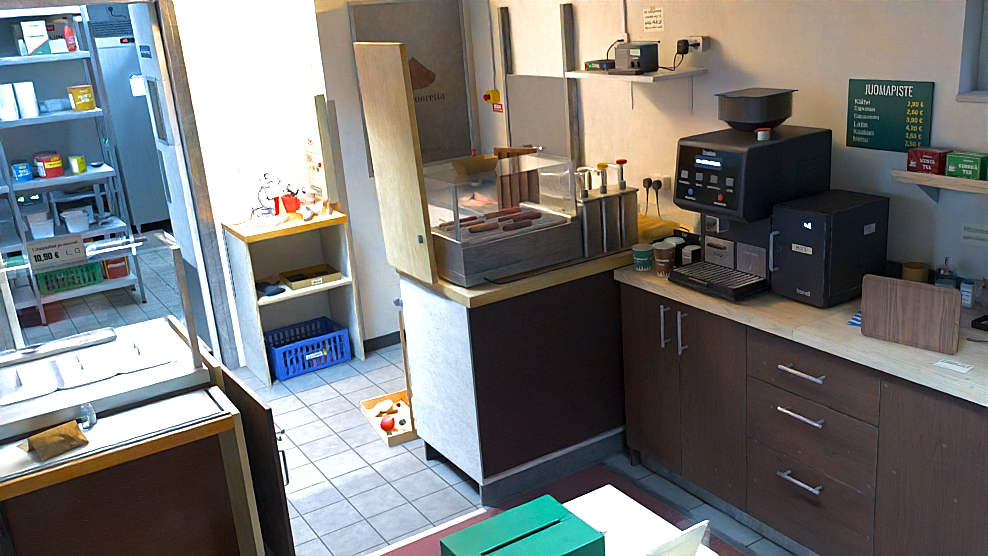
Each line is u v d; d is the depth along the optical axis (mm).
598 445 3982
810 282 3034
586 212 3680
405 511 3722
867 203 3021
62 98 6538
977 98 2851
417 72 5209
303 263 5443
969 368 2525
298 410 4732
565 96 4601
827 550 3035
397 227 3706
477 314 3450
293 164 5277
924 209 3107
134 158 8504
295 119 5226
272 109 5143
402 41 5119
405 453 4193
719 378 3292
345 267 5203
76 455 2535
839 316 2969
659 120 4128
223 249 5169
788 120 3509
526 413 3684
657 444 3702
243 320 5189
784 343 2985
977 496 2514
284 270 5389
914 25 2992
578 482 3830
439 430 3915
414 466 4071
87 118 6650
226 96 4995
